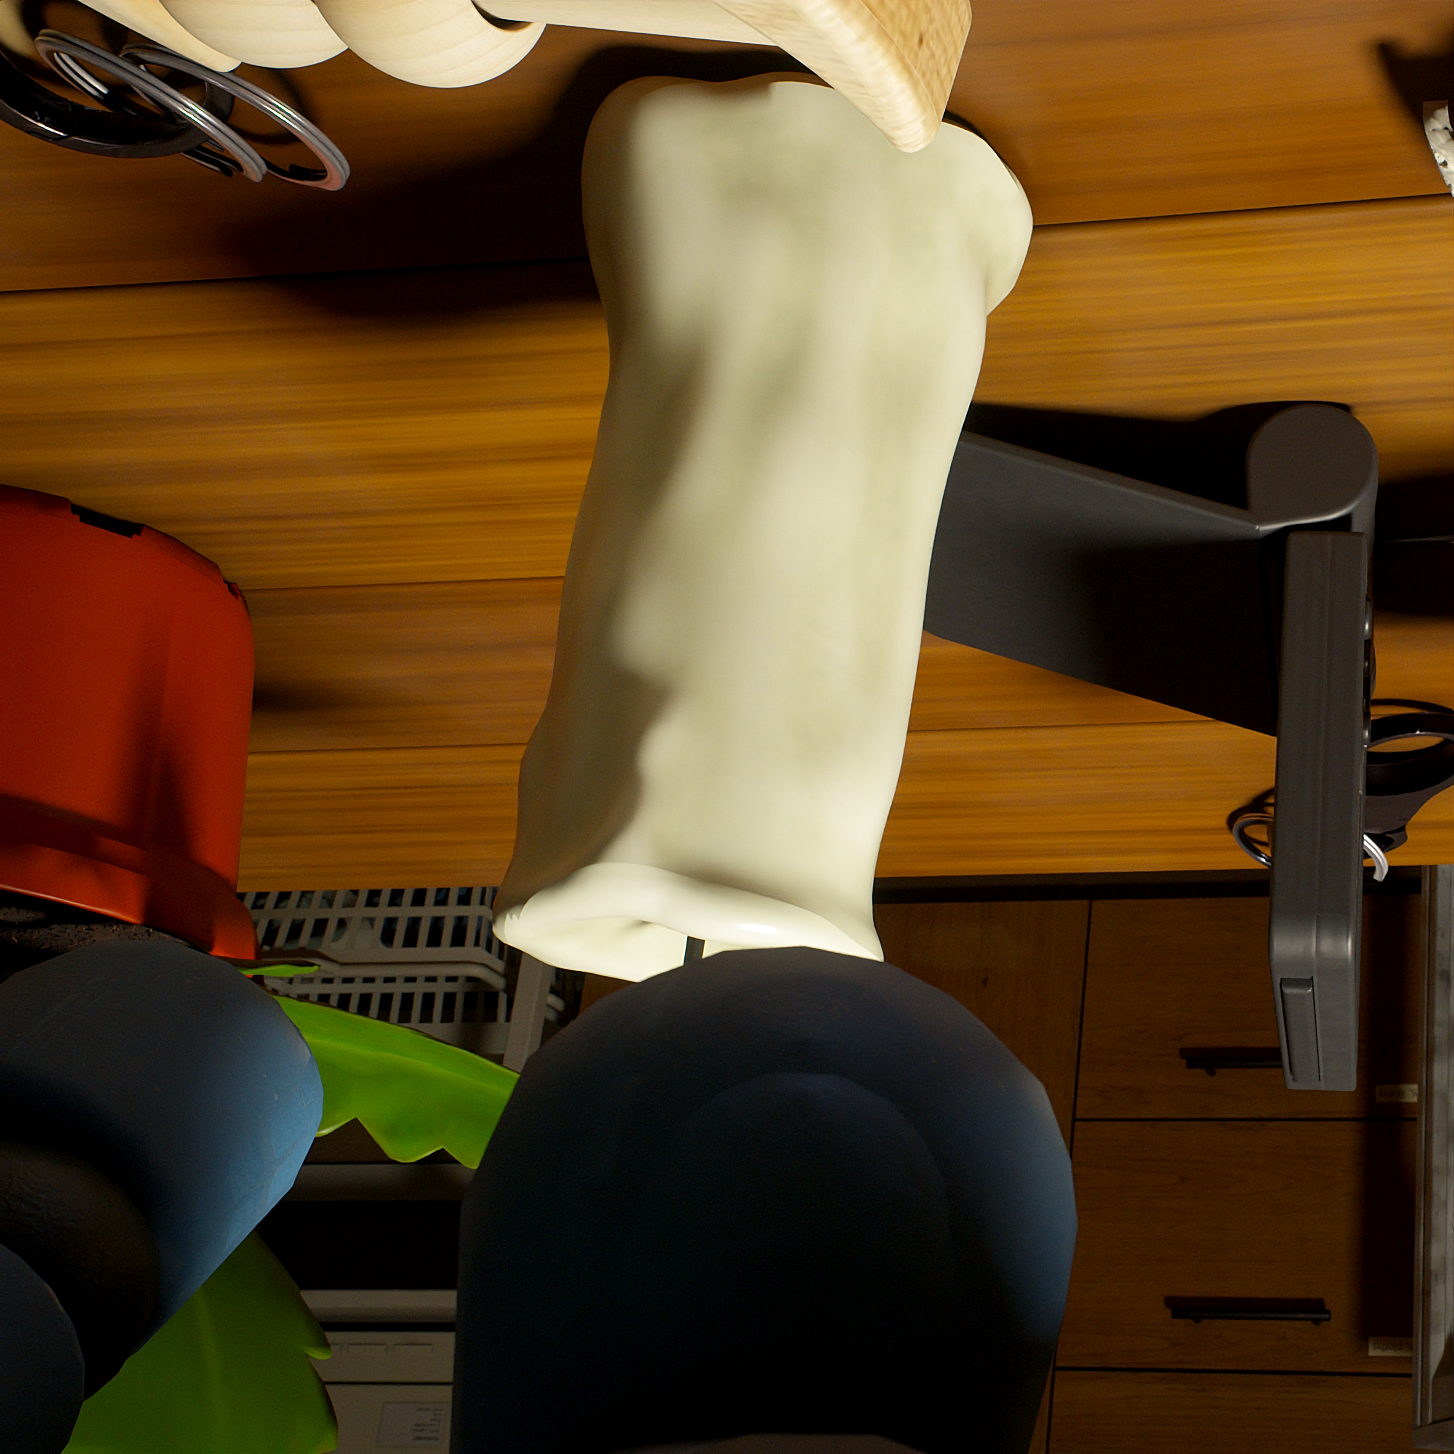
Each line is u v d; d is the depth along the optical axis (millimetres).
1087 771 518
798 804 271
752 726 271
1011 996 2618
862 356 290
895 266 296
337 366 373
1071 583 402
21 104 299
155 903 399
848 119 295
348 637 471
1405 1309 2402
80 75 306
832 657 279
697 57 298
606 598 277
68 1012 159
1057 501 374
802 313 287
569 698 277
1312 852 338
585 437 390
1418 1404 2057
